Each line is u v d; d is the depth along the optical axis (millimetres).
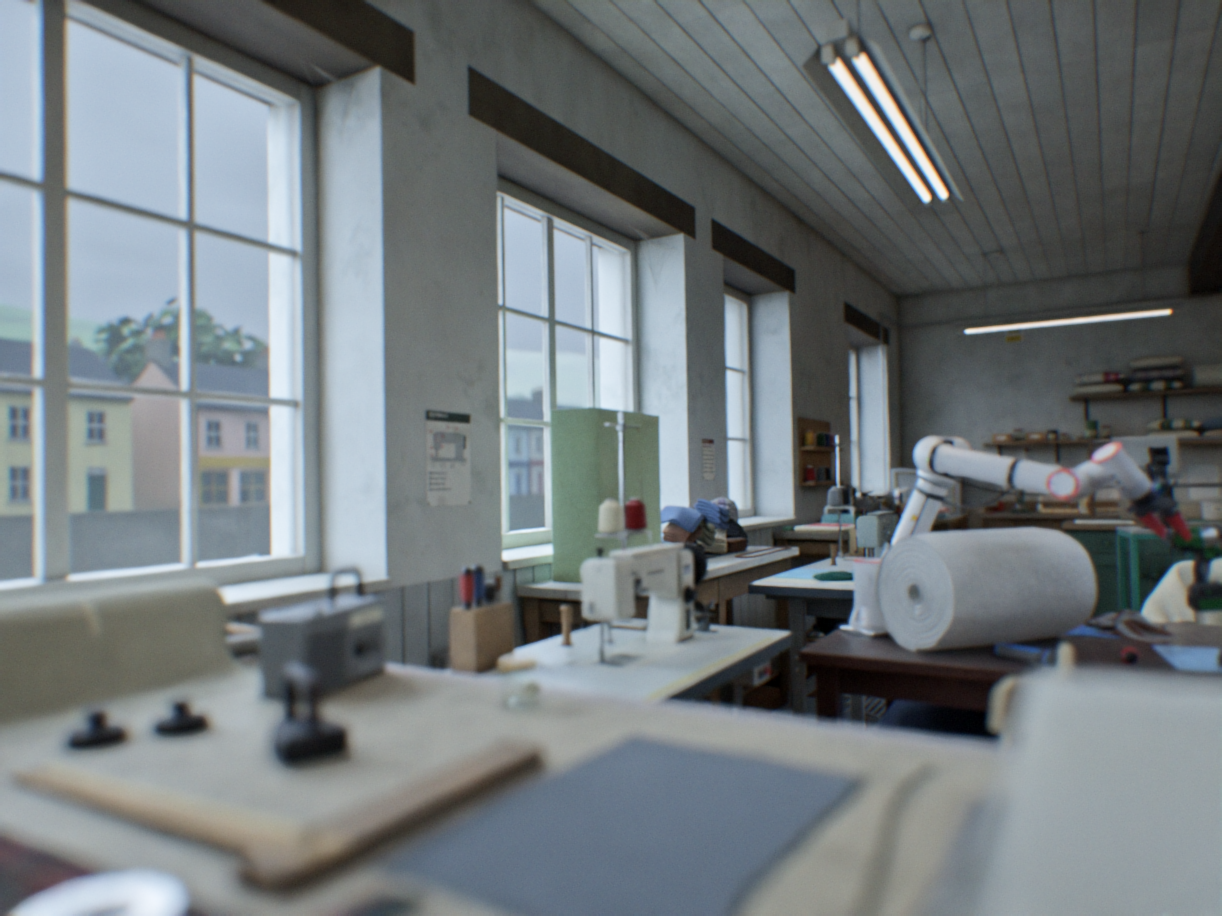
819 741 1107
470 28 2856
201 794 955
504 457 3430
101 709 1156
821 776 973
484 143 2905
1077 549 2438
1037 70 3759
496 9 2982
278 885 711
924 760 1026
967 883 678
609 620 2027
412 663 2546
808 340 5968
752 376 5747
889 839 806
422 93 2647
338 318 2571
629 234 4256
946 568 2259
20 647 1322
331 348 2586
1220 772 463
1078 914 317
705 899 694
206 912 688
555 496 3047
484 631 1979
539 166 3312
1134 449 5637
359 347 2524
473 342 2828
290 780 995
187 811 871
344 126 2565
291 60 2450
